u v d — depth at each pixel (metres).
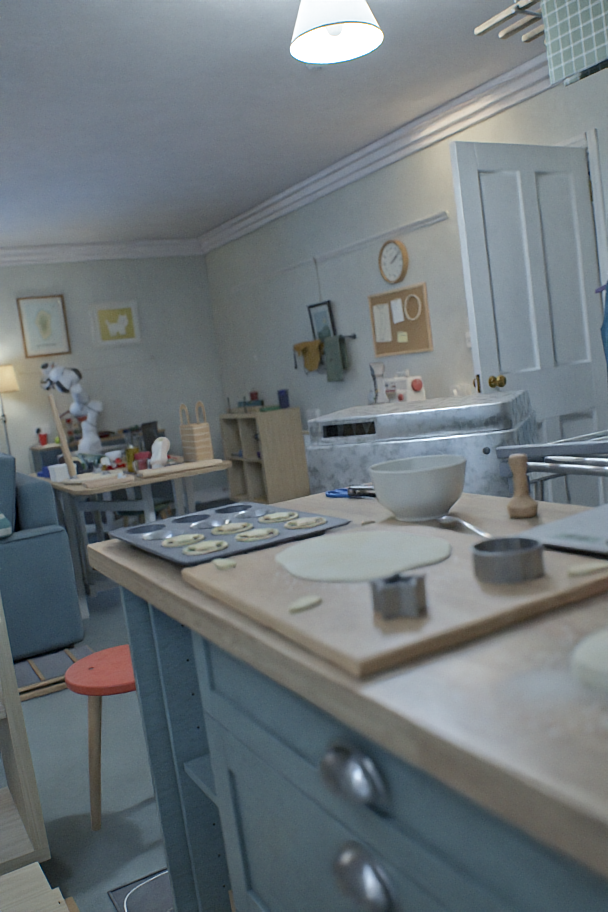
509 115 3.954
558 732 0.505
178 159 4.628
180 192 5.454
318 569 0.917
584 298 3.608
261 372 6.840
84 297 6.922
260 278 6.528
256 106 3.870
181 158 4.616
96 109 3.608
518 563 0.778
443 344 4.702
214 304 7.460
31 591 3.412
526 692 0.570
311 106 3.977
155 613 1.357
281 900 0.966
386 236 4.989
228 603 0.880
